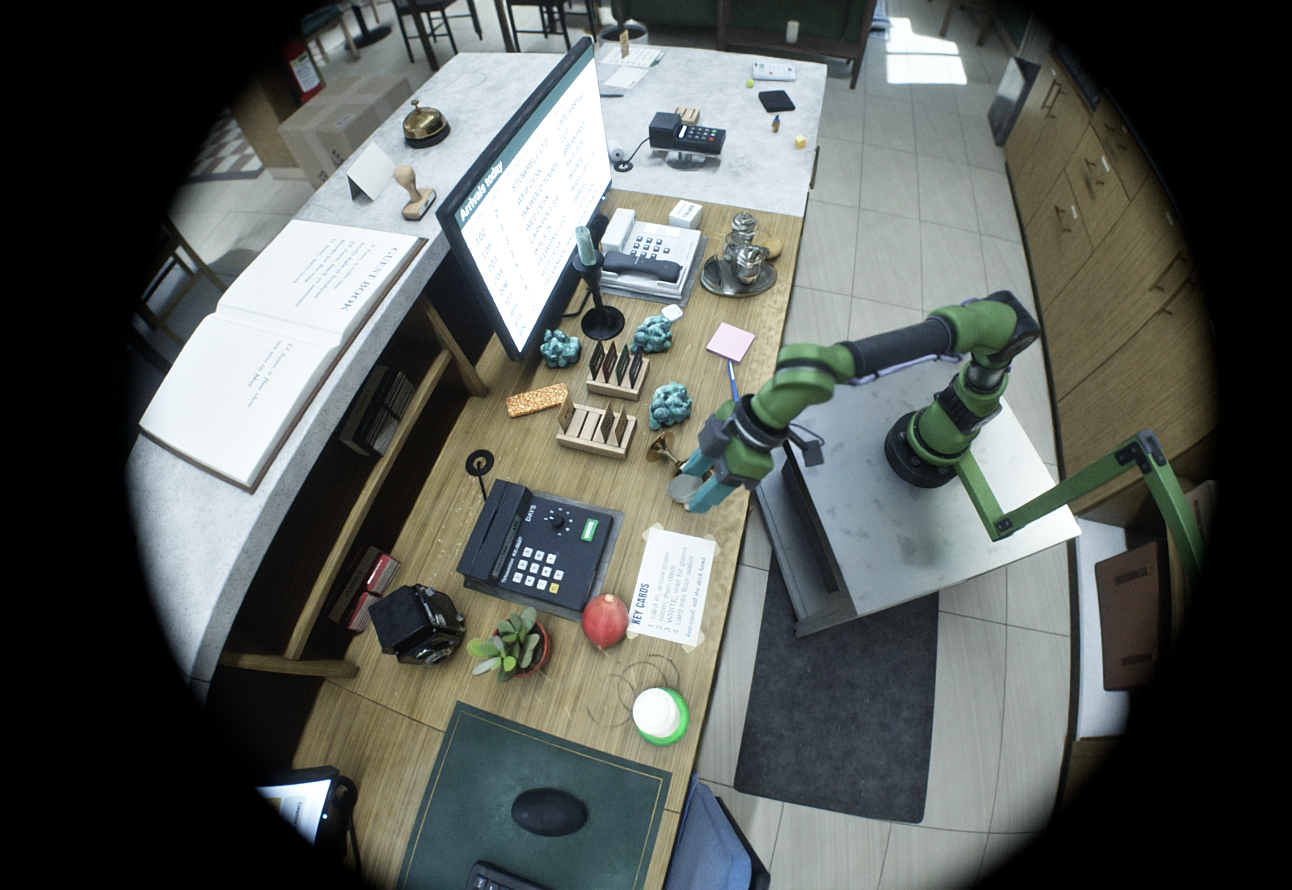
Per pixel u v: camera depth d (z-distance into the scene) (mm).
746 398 550
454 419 929
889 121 2724
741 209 1198
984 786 1194
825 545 993
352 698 693
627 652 726
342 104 2069
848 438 1070
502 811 622
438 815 617
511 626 631
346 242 671
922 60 3157
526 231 780
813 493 1011
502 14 2781
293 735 661
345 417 688
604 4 3724
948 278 2094
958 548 945
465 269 667
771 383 501
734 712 1329
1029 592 1448
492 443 902
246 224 2486
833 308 2018
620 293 1068
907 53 3208
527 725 678
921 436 947
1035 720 1266
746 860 499
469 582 777
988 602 1441
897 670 1358
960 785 1202
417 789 633
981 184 2431
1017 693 1308
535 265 838
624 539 809
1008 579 1471
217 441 514
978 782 1201
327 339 585
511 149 678
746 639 1423
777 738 1287
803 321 1989
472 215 631
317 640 734
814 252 2180
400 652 627
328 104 2086
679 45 3252
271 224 2459
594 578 774
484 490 848
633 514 830
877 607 898
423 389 772
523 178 731
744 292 1049
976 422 814
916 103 2837
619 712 686
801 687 1349
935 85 2968
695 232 1115
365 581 745
